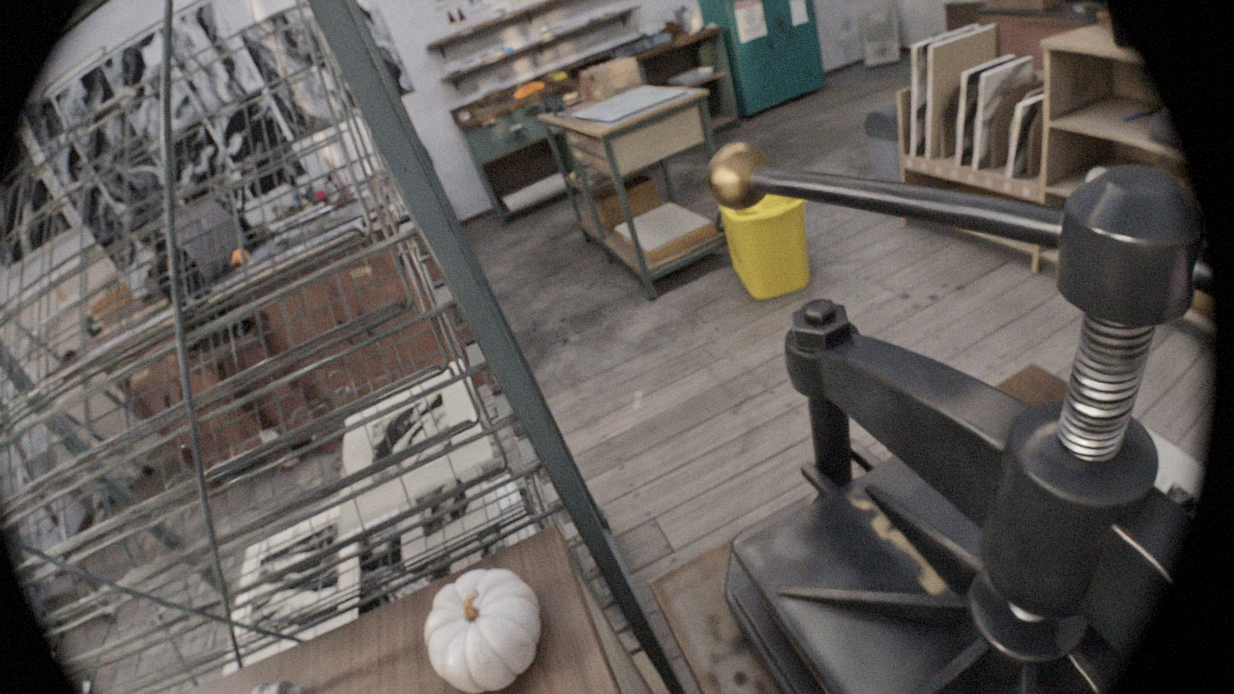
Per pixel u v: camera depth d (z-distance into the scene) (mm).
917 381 404
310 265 501
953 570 465
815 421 584
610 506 1757
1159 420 1300
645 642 891
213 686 536
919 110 2219
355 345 538
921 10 5056
